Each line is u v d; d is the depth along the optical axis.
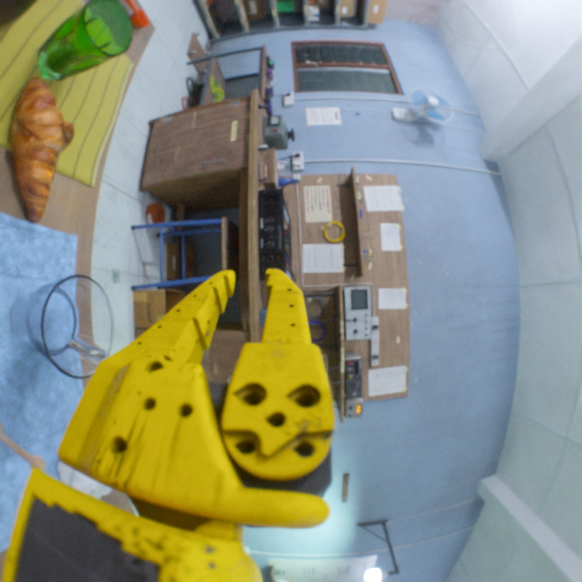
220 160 1.343
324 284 2.011
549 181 1.264
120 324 1.322
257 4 1.879
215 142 1.397
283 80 2.150
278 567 1.911
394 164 2.018
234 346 1.331
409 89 2.031
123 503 0.239
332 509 1.923
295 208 2.056
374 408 1.948
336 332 1.928
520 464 1.431
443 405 1.890
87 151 0.237
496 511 1.332
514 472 1.473
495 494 1.467
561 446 1.006
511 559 0.877
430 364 1.922
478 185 1.936
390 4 1.821
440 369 1.911
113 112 0.267
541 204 1.424
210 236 2.129
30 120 0.112
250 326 1.344
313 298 1.988
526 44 0.836
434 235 1.964
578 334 1.084
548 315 1.447
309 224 2.041
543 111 0.985
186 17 1.552
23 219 0.159
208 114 1.415
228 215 2.123
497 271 1.892
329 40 2.160
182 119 1.432
